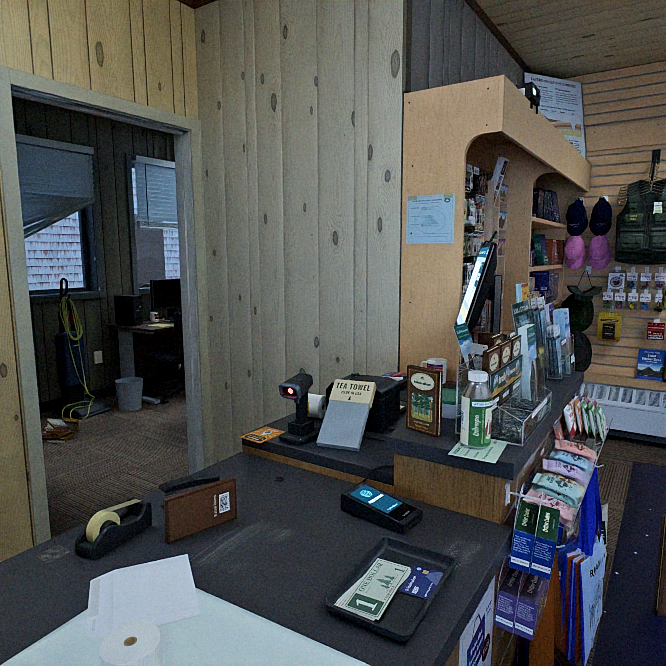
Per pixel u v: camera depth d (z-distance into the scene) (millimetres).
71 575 944
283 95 2484
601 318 3902
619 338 3892
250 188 2670
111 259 5084
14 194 2050
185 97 2729
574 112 3859
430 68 2367
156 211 5414
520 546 1070
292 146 2492
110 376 5173
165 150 5514
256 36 2530
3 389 2087
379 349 2363
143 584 910
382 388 1544
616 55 3513
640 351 3888
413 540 1055
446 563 963
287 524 1119
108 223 5027
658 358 3823
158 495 1256
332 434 1427
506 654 1263
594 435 1690
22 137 4229
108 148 4967
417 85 2268
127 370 5056
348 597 867
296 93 2442
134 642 674
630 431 3802
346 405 1479
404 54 2125
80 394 4641
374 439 1483
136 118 2497
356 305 2402
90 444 3862
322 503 1213
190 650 764
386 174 2236
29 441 2173
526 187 3046
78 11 2223
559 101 3797
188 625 815
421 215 2178
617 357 3992
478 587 908
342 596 876
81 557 1000
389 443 1220
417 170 2164
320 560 987
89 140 4803
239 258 2773
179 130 2741
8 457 2123
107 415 4557
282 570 956
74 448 3783
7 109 2006
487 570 954
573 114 3854
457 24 2595
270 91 2524
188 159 2788
